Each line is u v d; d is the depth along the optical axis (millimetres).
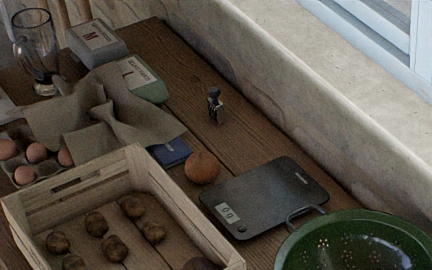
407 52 1728
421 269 1618
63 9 2758
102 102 2007
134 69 2032
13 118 2013
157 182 1881
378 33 1790
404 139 1633
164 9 2290
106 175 1776
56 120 1922
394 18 1744
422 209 1661
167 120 1990
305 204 1808
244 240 1739
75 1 2898
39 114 1902
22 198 1688
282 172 1875
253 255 1737
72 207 1772
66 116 1938
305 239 1632
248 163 1924
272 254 1739
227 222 1771
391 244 1759
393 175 1694
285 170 1880
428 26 1601
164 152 1921
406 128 1655
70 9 2958
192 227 1712
